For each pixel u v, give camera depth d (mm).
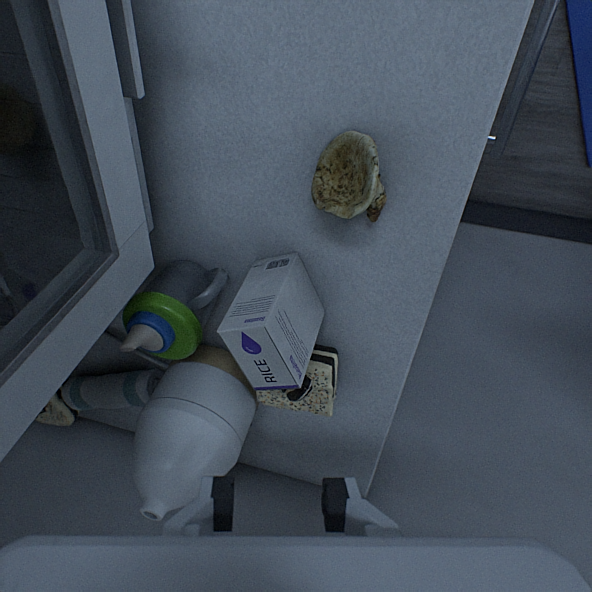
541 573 158
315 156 351
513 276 1040
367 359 476
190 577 152
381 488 674
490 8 265
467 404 785
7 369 246
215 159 377
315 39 300
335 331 463
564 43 996
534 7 971
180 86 346
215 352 515
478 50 280
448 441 733
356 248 394
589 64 997
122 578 150
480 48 279
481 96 295
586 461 714
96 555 159
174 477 437
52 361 282
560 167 1155
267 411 586
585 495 675
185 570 154
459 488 677
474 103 298
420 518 644
